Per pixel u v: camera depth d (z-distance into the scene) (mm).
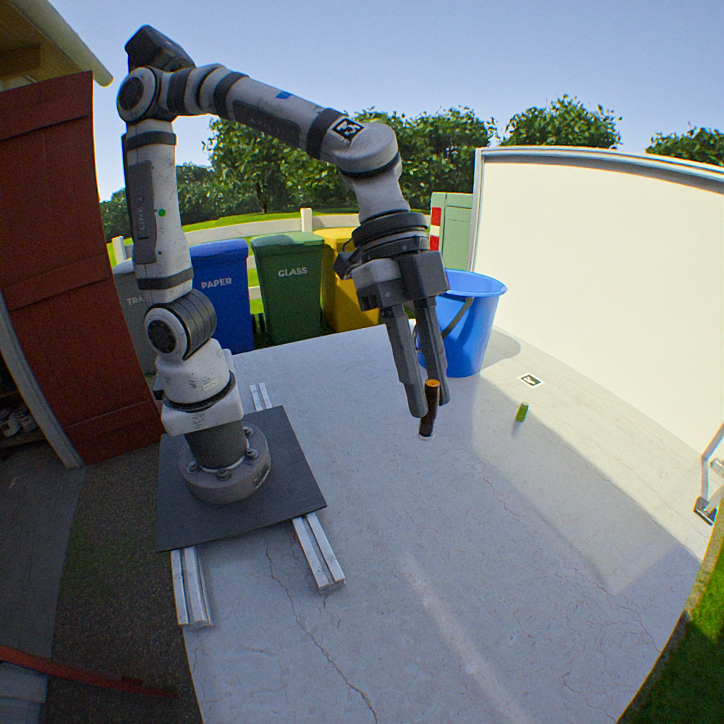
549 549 396
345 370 906
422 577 386
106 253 1032
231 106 215
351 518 484
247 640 292
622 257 651
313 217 2905
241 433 476
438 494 524
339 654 286
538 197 855
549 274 914
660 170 451
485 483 538
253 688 232
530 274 989
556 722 158
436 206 1808
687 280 482
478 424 690
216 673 241
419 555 419
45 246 835
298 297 2447
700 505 359
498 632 293
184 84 197
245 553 415
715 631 397
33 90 479
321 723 199
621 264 661
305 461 540
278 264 2228
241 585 366
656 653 181
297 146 245
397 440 652
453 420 706
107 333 1174
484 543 427
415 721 199
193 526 402
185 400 374
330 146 228
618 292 694
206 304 375
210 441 421
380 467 586
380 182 236
